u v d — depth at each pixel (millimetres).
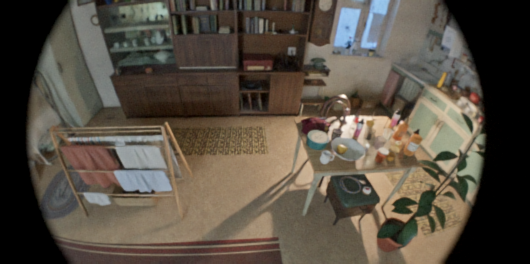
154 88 2843
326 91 3598
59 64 2358
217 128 3022
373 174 2362
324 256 1619
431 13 2748
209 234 1759
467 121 908
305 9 2667
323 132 1654
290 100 3110
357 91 3472
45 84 2270
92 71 3058
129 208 1916
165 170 1699
